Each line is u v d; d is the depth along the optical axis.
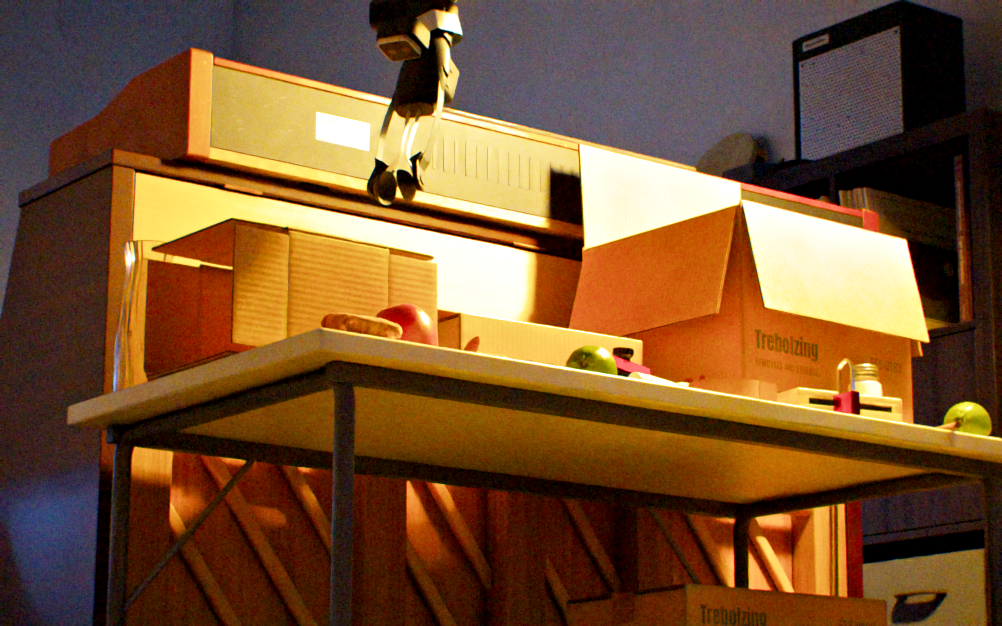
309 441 3.039
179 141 3.161
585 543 3.541
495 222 3.480
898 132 4.613
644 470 3.259
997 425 4.144
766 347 3.206
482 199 3.443
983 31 4.866
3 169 6.828
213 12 7.380
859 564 3.827
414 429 2.951
